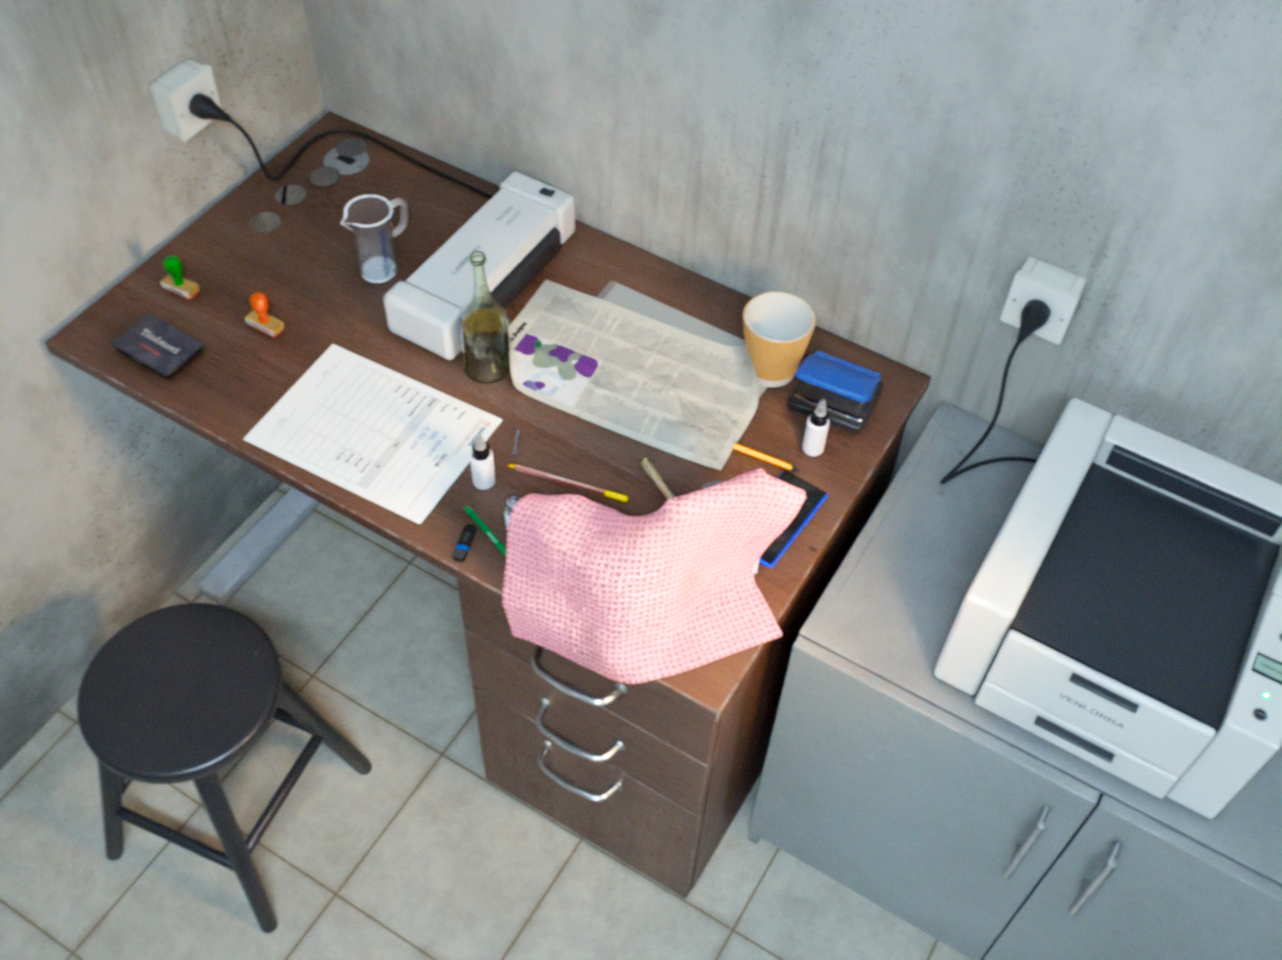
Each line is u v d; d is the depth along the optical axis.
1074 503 1.670
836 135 1.749
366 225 1.938
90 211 1.929
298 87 2.216
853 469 1.844
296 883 2.209
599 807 2.100
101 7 1.786
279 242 2.085
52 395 2.025
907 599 1.763
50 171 1.832
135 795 2.294
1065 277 1.690
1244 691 1.466
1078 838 1.670
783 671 2.011
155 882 2.202
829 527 1.782
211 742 1.875
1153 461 1.664
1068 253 1.682
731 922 2.193
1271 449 1.724
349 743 2.252
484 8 1.931
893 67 1.630
